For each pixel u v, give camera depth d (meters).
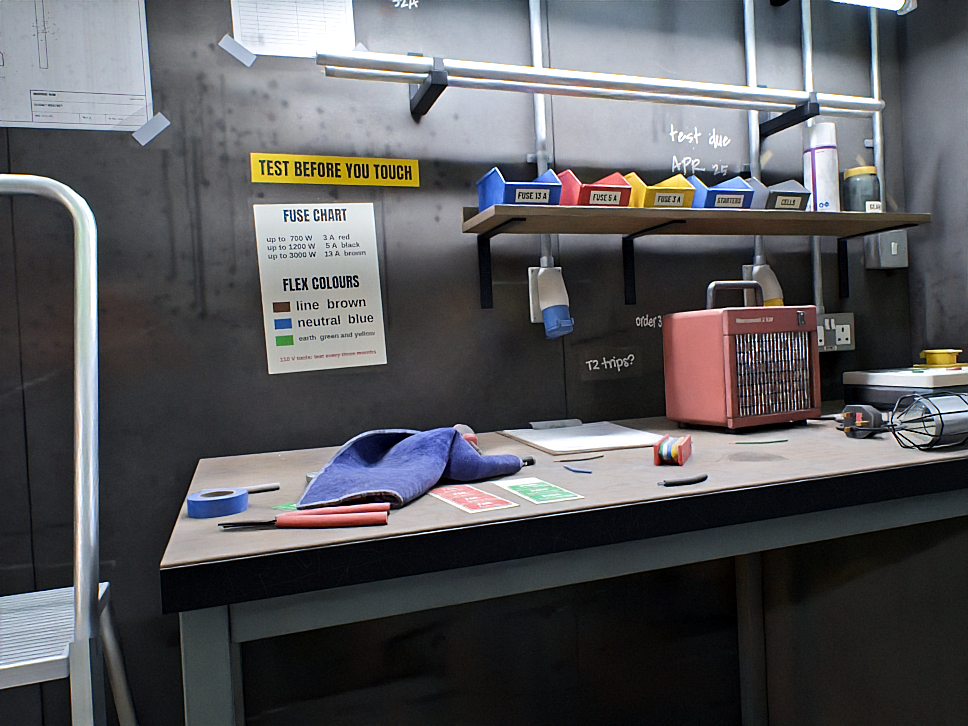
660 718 1.506
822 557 1.369
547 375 1.421
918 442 0.997
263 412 1.240
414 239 1.330
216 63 1.215
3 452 1.109
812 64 1.645
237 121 1.227
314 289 1.266
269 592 0.607
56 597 0.875
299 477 0.966
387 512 0.714
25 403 1.121
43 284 1.128
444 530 0.659
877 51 1.677
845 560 1.316
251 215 1.234
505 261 1.391
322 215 1.271
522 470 0.933
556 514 0.699
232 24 1.224
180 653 1.195
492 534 0.675
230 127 1.223
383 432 0.901
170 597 0.581
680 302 1.525
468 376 1.365
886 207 1.720
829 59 1.662
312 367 1.264
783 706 1.492
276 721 1.246
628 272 1.473
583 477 0.863
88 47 1.150
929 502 0.914
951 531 1.115
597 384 1.456
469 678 1.363
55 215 1.135
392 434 0.912
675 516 0.742
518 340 1.400
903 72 1.726
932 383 1.292
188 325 1.200
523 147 1.404
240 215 1.228
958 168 1.609
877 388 1.400
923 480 0.859
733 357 1.152
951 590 1.121
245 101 1.231
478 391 1.372
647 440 1.119
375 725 1.303
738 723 1.572
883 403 1.385
